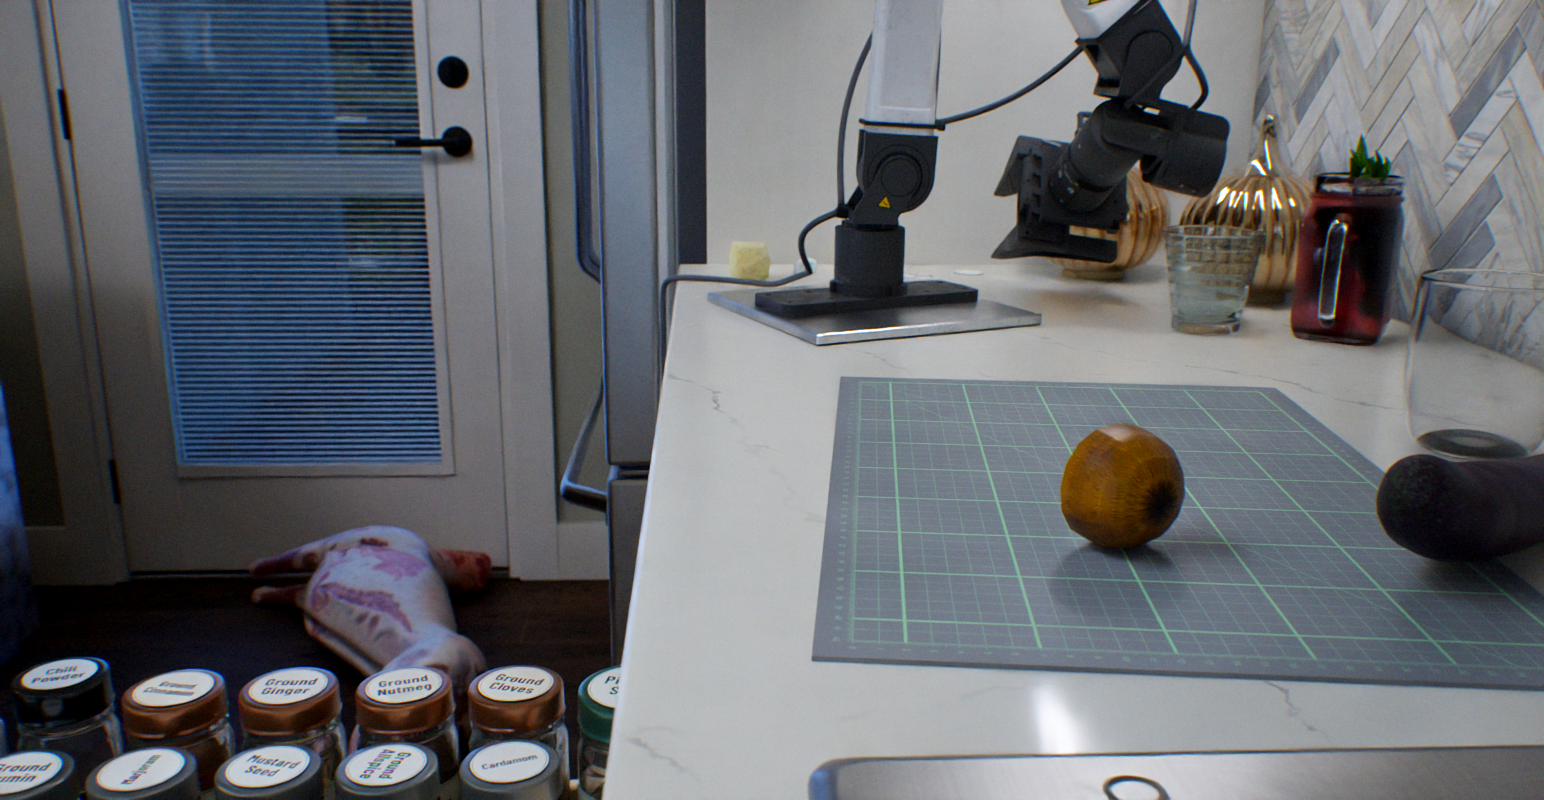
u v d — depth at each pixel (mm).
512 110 2637
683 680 451
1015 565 554
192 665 2490
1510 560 571
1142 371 931
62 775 564
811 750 405
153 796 552
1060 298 1235
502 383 2810
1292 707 436
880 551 569
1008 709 433
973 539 585
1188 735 417
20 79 2574
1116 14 1052
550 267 2746
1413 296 1101
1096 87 1133
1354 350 1010
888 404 823
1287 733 418
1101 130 1086
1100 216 1182
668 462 704
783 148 1410
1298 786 372
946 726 421
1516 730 422
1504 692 448
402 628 2287
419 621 2306
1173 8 1390
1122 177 1127
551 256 2740
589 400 2830
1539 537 559
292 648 2567
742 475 682
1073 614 504
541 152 2663
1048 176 1187
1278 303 1217
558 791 577
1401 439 761
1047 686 449
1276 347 1018
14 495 2473
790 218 1432
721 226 1430
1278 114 1361
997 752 405
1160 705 436
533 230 2706
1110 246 1202
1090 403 830
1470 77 1017
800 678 454
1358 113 1193
